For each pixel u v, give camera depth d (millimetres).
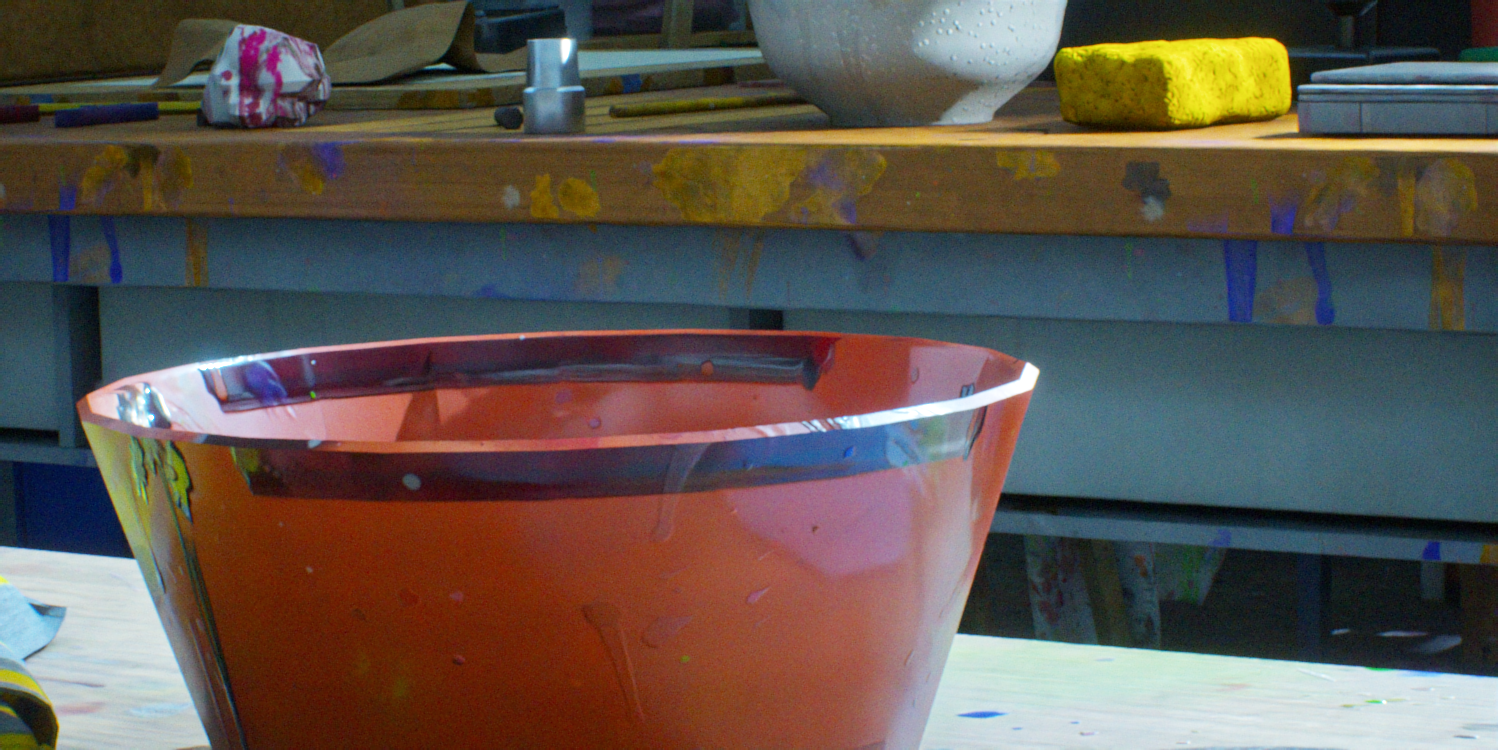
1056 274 1761
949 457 477
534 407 567
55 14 2674
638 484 454
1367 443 1748
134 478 481
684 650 464
